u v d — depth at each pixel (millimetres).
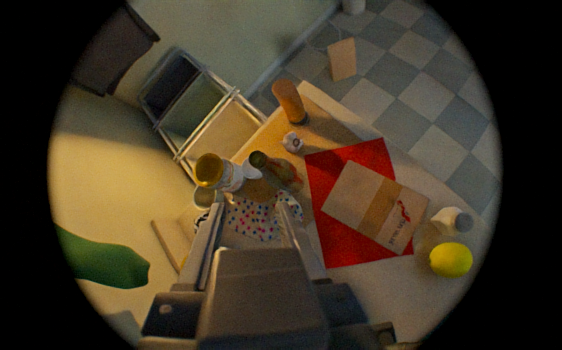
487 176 1057
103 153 627
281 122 590
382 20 1510
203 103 1093
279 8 1337
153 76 1055
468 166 1115
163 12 906
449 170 1154
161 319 61
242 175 550
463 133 1159
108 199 505
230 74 1488
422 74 1322
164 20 939
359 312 68
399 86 1364
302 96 584
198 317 64
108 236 423
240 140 1104
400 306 399
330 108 551
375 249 444
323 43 1650
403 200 442
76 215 387
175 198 777
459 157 1145
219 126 926
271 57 1634
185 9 968
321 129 544
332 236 482
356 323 65
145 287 400
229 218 583
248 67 1554
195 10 1006
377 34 1500
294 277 58
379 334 330
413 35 1397
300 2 1406
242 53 1424
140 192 639
